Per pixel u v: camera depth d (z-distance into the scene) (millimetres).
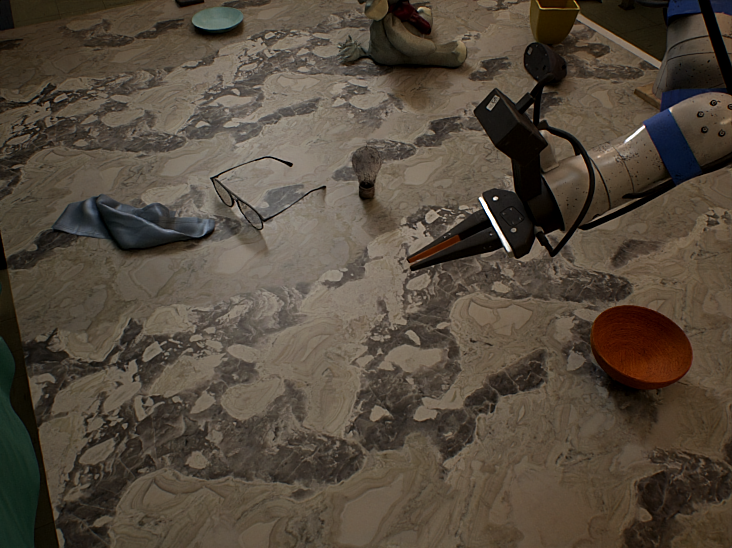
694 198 1041
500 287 904
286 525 669
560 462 719
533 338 841
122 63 1342
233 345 831
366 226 991
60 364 810
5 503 605
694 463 719
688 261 941
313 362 813
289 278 914
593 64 1345
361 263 936
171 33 1436
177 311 871
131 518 673
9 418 688
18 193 1044
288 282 909
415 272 923
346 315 867
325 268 928
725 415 762
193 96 1252
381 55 1315
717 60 620
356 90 1270
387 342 835
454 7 1534
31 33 1434
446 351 826
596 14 3256
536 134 583
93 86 1277
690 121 627
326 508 681
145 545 654
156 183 1064
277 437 739
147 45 1397
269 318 863
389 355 821
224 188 979
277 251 952
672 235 980
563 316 867
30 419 1627
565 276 919
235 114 1209
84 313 868
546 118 1203
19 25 3150
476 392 783
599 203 658
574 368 808
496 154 1123
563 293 896
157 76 1305
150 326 853
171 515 676
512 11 1520
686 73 663
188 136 1158
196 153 1122
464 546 654
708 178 1078
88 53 1371
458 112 1216
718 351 827
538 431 746
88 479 703
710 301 887
